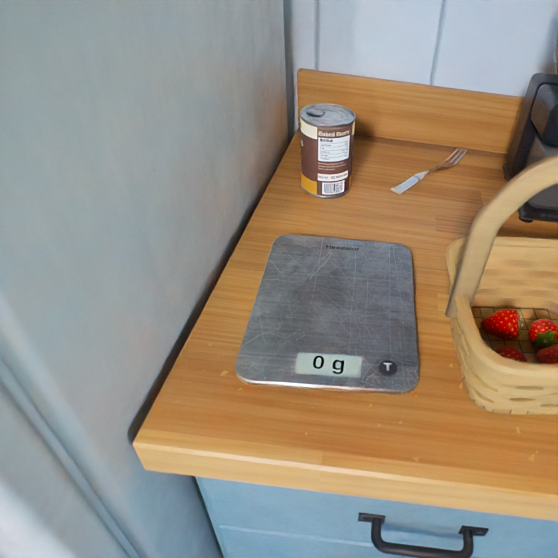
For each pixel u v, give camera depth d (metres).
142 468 0.421
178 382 0.419
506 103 0.787
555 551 0.505
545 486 0.380
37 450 0.279
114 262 0.335
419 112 0.809
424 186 0.729
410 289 0.518
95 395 0.332
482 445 0.402
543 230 0.668
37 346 0.268
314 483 0.390
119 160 0.325
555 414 0.434
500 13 0.720
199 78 0.436
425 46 0.759
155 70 0.357
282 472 0.382
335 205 0.663
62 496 0.309
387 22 0.741
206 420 0.394
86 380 0.319
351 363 0.432
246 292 0.514
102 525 0.367
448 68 0.779
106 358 0.340
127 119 0.328
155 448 0.373
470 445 0.401
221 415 0.399
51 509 0.299
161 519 0.478
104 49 0.294
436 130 0.828
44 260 0.265
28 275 0.254
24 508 0.276
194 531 0.587
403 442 0.397
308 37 0.764
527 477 0.384
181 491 0.524
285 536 0.539
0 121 0.224
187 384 0.419
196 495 0.577
